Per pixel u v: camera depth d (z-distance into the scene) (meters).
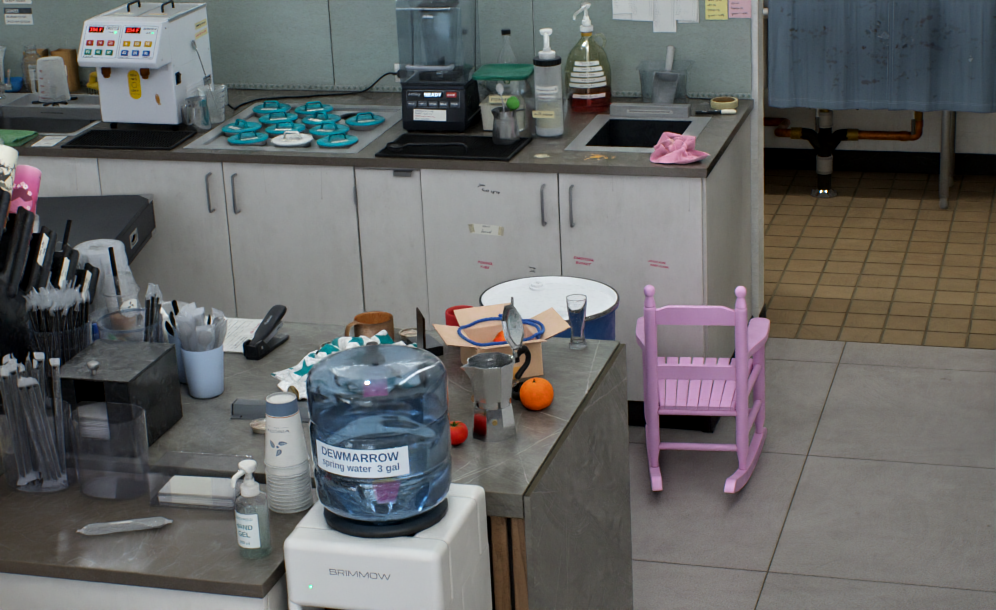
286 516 3.914
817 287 7.743
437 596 3.602
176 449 4.234
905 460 6.169
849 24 6.789
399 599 3.624
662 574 5.526
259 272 6.707
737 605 5.336
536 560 4.009
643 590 5.443
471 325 4.623
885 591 5.369
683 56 6.935
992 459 6.144
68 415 4.207
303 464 3.915
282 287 6.701
